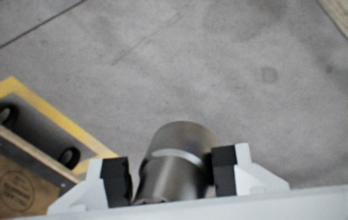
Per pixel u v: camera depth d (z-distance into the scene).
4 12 1.785
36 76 1.976
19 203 2.032
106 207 0.258
